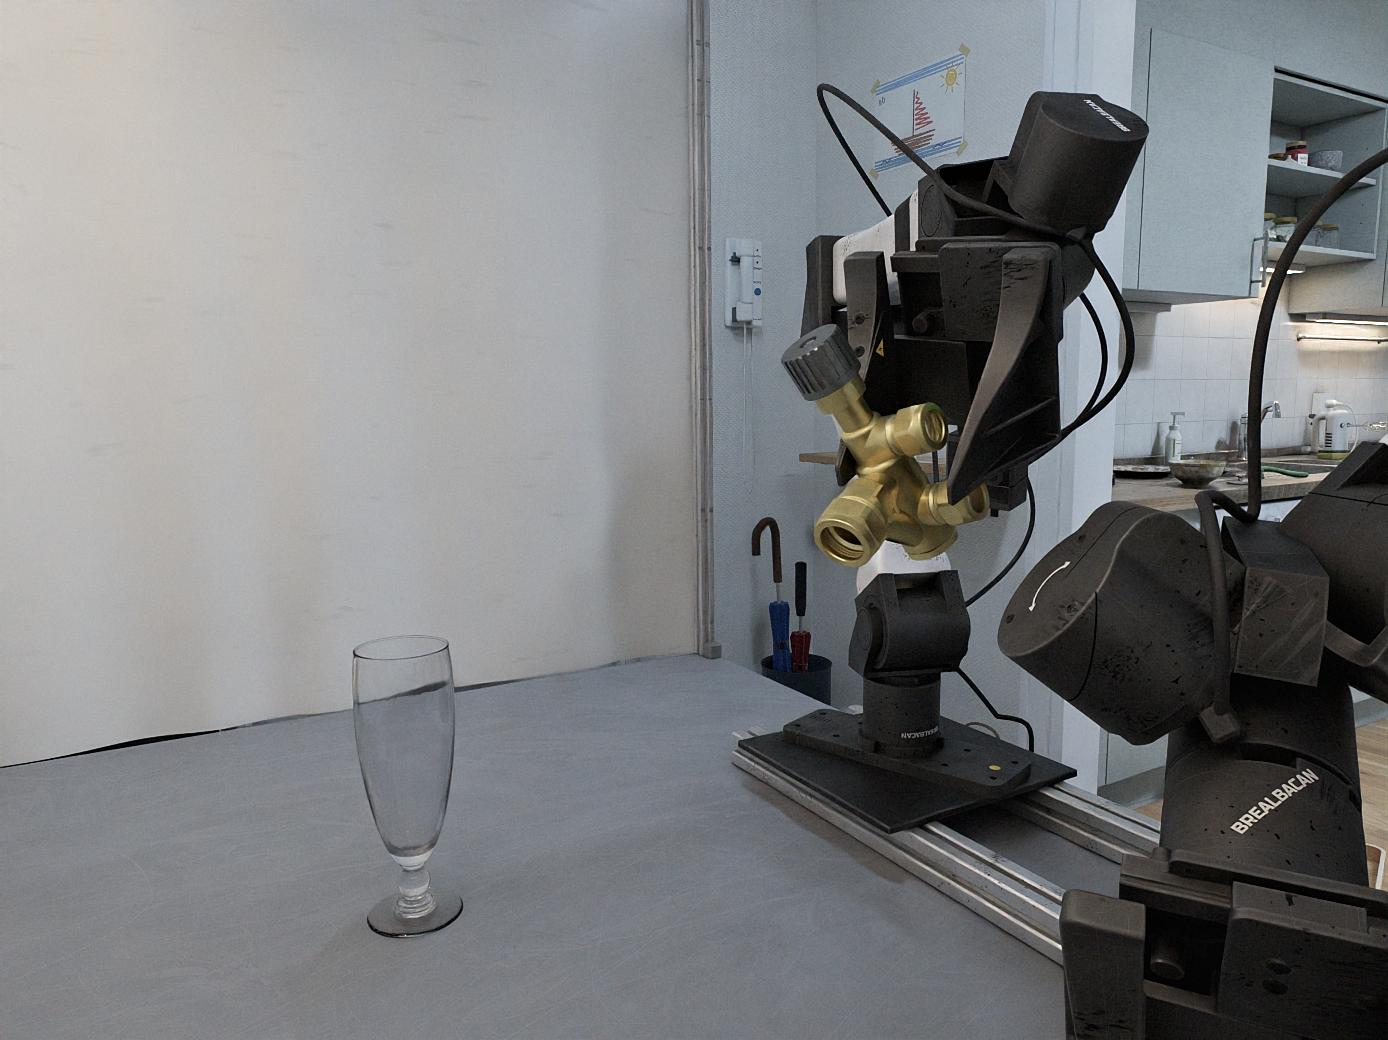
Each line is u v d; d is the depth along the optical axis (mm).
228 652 978
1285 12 2946
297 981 559
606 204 1134
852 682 2571
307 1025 520
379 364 1026
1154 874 264
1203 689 306
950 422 537
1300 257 3362
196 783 845
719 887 660
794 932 604
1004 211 525
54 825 765
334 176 980
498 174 1060
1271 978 253
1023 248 458
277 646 1006
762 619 2614
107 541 922
